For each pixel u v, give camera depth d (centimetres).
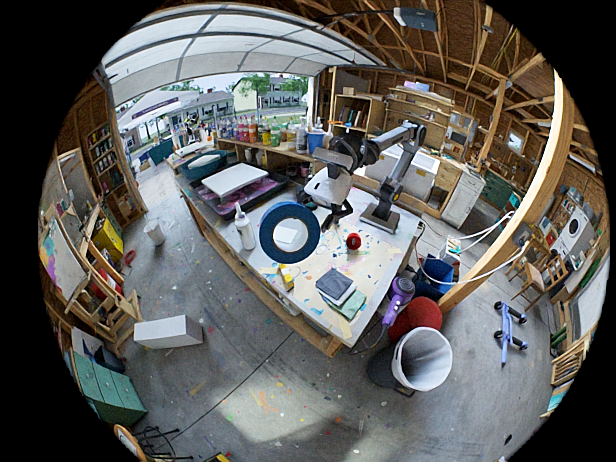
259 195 76.8
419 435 54.1
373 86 395.5
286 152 84.4
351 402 80.8
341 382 91.5
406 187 84.9
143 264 135.3
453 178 186.5
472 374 81.5
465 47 104.8
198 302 121.1
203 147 137.0
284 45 157.9
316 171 82.3
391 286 54.2
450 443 38.6
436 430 53.4
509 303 126.5
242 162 110.5
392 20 131.3
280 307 110.0
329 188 40.0
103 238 96.9
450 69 205.6
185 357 85.2
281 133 100.1
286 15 66.9
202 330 104.9
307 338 98.5
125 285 109.3
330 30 109.3
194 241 170.3
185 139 316.1
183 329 81.9
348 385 89.9
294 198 85.2
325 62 273.7
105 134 71.2
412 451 44.2
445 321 122.4
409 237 70.3
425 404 73.1
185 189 91.4
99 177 92.8
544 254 104.2
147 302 106.5
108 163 104.6
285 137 98.1
